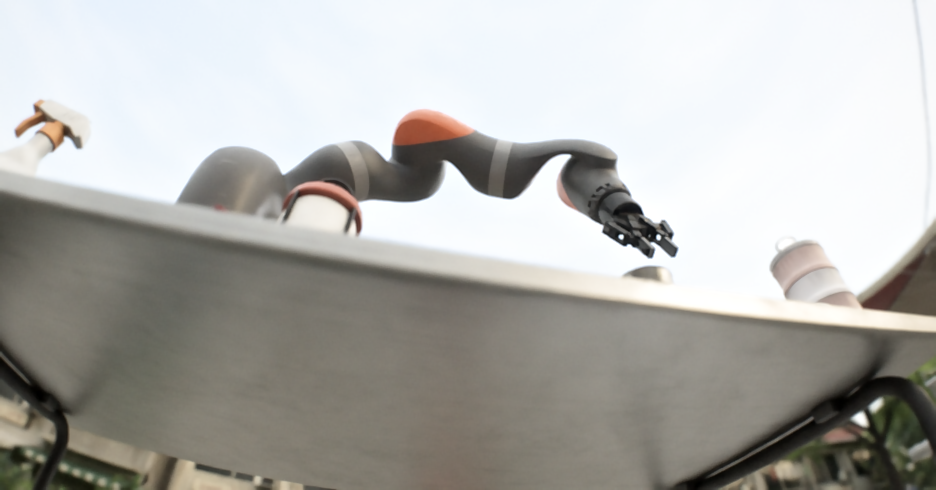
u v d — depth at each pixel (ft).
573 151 2.859
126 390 1.339
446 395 1.177
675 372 1.081
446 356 1.024
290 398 1.242
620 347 0.988
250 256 0.792
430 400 1.203
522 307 0.880
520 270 0.874
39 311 1.009
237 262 0.806
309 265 0.805
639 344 0.979
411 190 3.140
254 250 0.780
